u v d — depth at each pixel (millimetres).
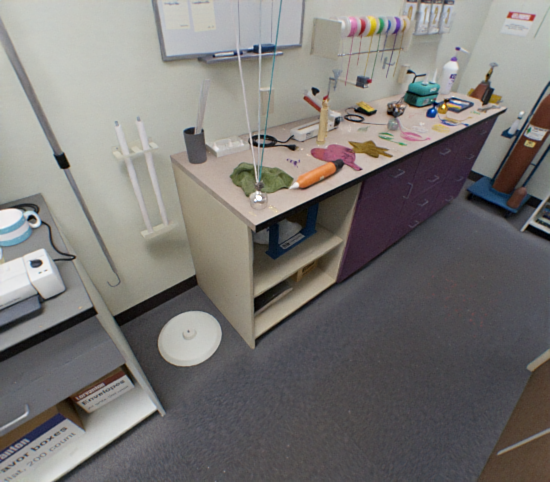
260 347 1641
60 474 1087
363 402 1449
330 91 1777
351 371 1564
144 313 1760
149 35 1030
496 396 1494
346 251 1701
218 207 1158
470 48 2641
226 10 1139
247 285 1275
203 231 1412
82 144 1079
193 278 1880
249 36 1257
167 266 1686
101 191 1218
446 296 1973
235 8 1156
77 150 1078
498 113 2112
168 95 1186
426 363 1614
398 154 1455
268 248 1585
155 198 1403
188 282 1869
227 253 1294
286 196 1125
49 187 1082
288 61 1468
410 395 1483
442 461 1274
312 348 1652
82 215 1218
